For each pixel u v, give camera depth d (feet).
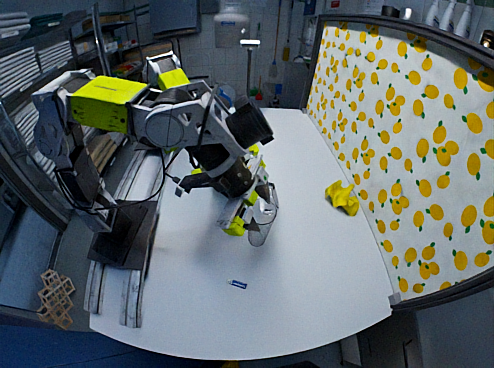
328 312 0.986
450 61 0.442
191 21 5.338
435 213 0.763
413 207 0.985
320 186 1.874
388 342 0.989
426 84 0.730
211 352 0.758
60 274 2.160
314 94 2.707
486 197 0.342
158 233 1.369
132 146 5.938
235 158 0.726
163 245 1.298
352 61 1.559
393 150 1.206
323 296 1.081
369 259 1.275
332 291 1.104
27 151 1.297
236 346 0.811
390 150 1.243
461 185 0.551
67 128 0.431
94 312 0.666
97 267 0.924
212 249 1.328
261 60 8.094
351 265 1.250
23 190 1.571
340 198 1.624
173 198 1.647
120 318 0.708
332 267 1.248
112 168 5.041
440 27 0.832
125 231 1.140
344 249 1.360
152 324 0.828
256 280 1.176
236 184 0.808
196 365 1.085
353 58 1.526
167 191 1.700
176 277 1.128
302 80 3.842
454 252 0.529
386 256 1.223
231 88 8.411
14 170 1.275
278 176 1.944
